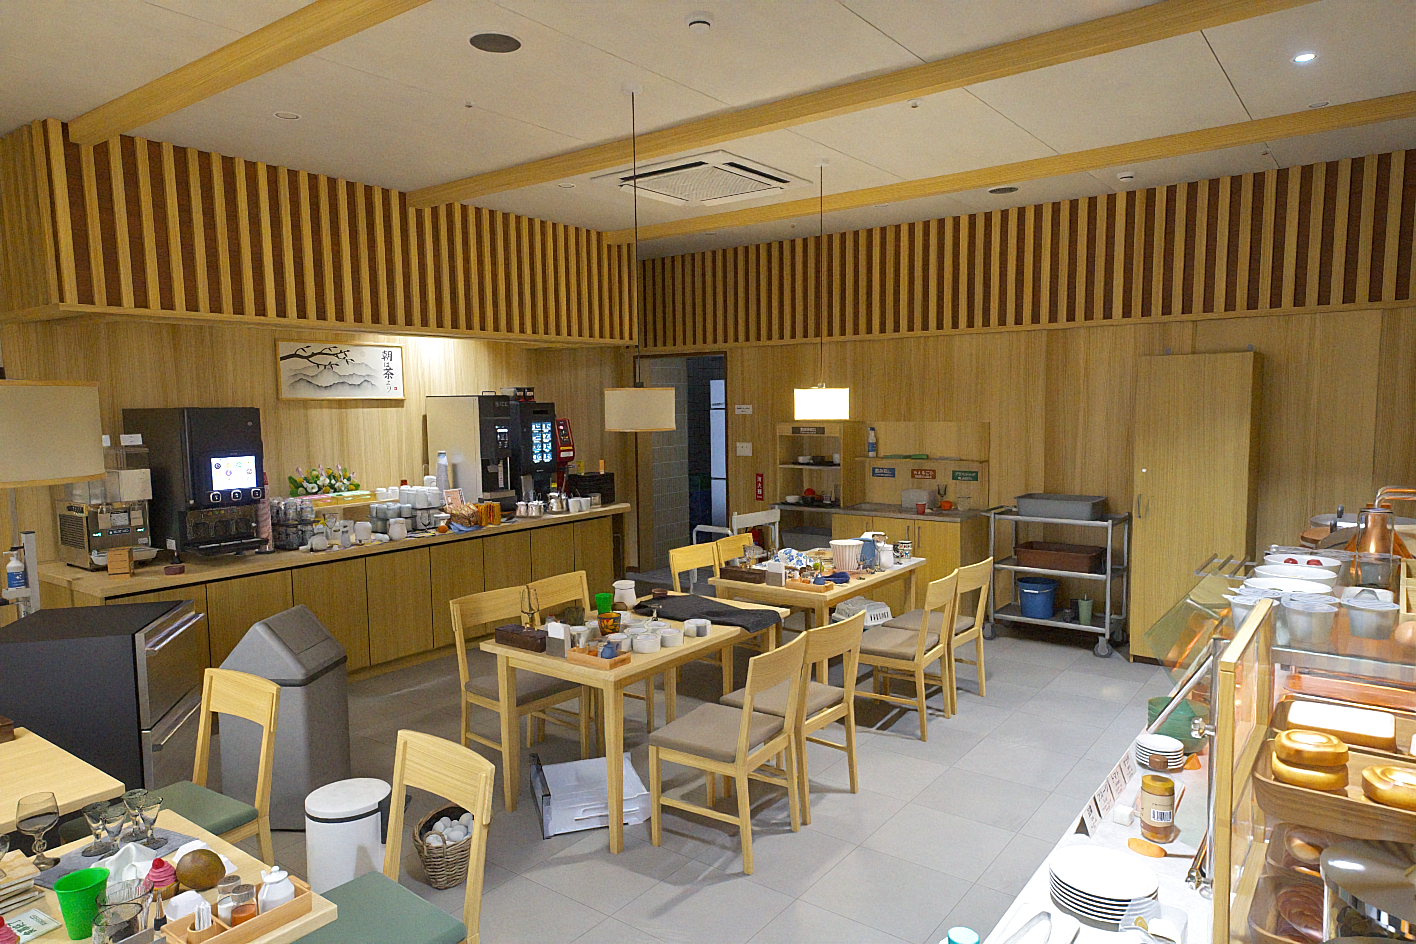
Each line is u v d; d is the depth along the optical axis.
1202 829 1.774
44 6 3.007
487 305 6.128
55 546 5.107
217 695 3.123
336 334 6.364
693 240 7.439
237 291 4.849
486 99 3.909
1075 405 6.264
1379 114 4.150
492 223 6.168
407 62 3.481
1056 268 6.227
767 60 3.500
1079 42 3.226
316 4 2.953
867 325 7.114
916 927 2.927
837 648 3.647
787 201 6.011
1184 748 2.110
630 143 4.503
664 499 9.079
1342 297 5.277
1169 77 3.797
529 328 6.432
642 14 3.070
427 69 3.555
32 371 4.989
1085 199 6.055
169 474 4.907
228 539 5.079
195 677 3.954
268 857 2.939
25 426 1.553
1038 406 6.414
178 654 3.750
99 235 4.317
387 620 5.637
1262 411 5.613
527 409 6.871
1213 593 5.411
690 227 6.523
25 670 3.310
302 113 4.085
